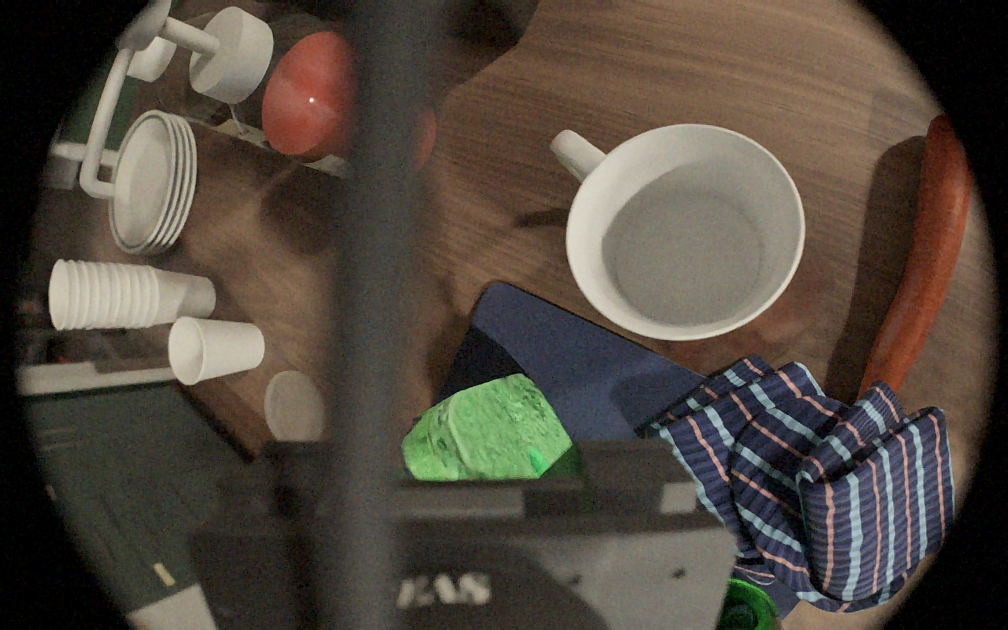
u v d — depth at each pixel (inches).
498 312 10.95
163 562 44.44
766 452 7.59
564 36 10.14
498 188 11.02
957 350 6.98
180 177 15.40
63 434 52.83
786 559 7.09
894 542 6.56
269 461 3.98
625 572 2.93
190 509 53.78
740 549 7.73
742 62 8.49
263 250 15.01
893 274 7.50
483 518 3.13
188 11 18.06
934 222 6.46
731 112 8.65
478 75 11.18
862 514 6.20
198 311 15.89
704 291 8.78
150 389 72.65
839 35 7.58
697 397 8.68
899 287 7.12
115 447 56.59
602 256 7.97
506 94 10.85
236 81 7.31
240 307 15.68
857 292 7.80
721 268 8.63
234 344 13.93
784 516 7.31
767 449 7.59
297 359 14.36
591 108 9.93
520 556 2.85
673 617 3.06
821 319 8.10
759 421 7.71
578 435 10.15
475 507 3.17
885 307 7.59
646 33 9.31
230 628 2.94
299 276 14.21
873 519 6.29
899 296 7.02
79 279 11.72
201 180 16.81
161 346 85.41
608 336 9.78
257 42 7.16
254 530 2.79
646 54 9.34
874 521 6.30
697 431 8.18
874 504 6.28
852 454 6.81
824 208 8.00
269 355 15.00
